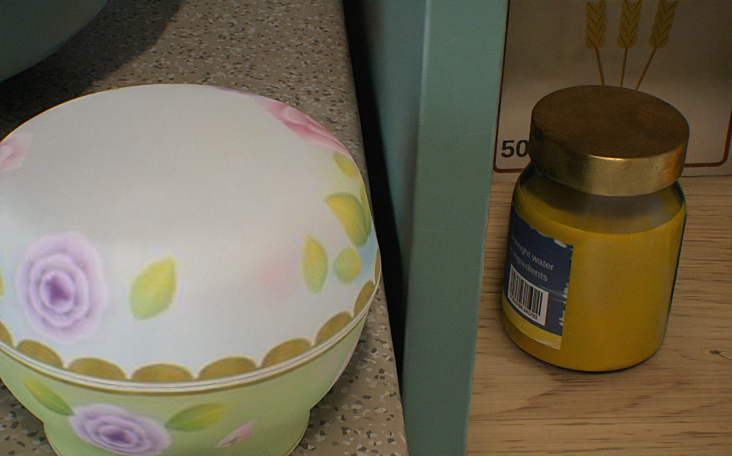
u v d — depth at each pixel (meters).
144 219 0.364
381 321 0.474
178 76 0.607
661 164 0.539
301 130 0.404
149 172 0.379
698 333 0.611
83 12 0.542
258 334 0.363
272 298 0.363
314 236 0.370
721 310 0.625
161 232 0.360
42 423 0.427
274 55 0.626
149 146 0.390
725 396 0.577
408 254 0.491
